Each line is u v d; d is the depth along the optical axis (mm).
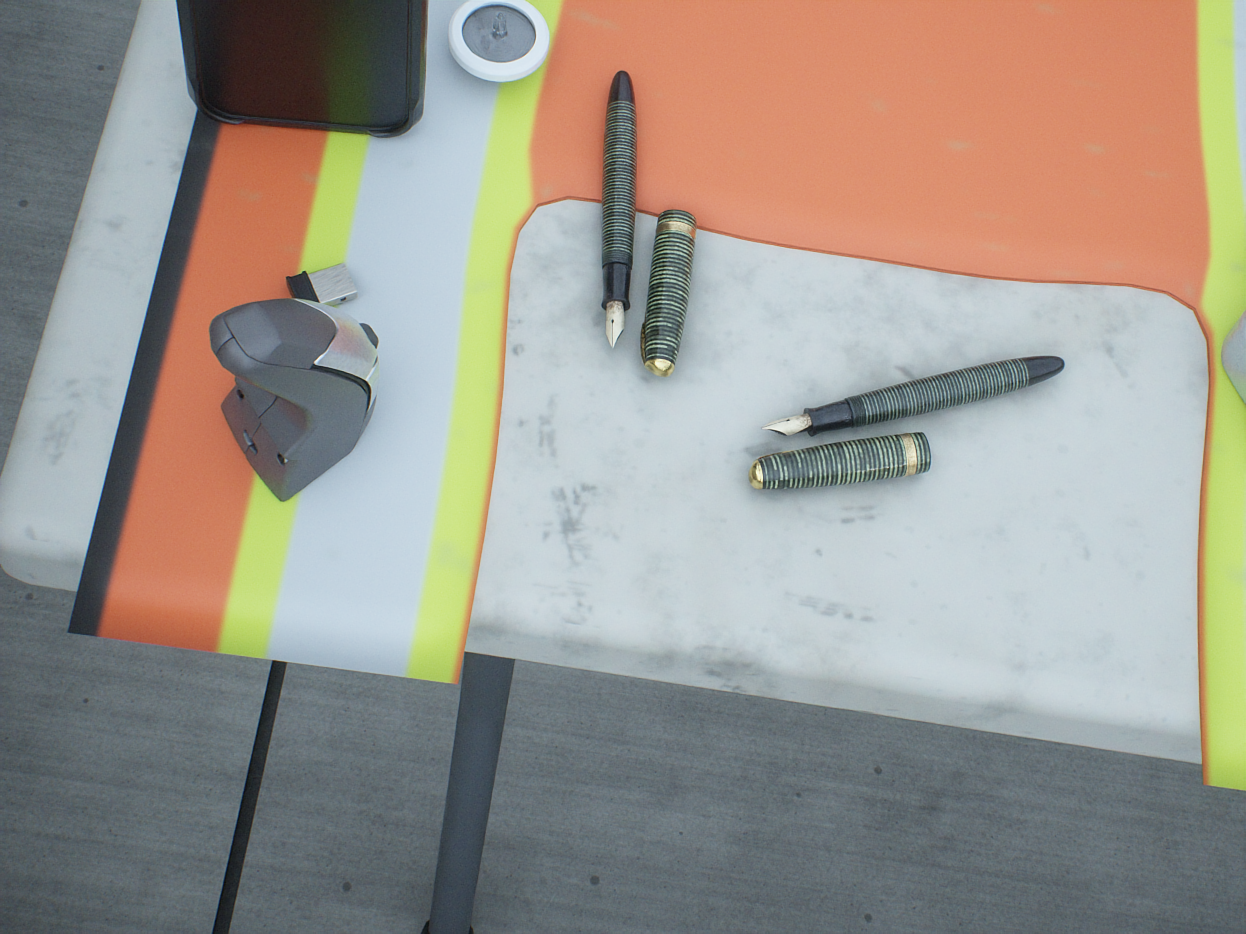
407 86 720
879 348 745
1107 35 820
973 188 779
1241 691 706
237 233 723
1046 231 775
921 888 1422
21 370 1487
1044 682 700
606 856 1398
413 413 703
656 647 690
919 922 1412
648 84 777
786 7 802
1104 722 706
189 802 1372
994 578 712
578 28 783
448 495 693
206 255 717
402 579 678
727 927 1390
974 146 787
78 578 685
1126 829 1463
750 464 717
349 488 688
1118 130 801
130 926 1332
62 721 1382
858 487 720
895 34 804
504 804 1403
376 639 668
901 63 799
